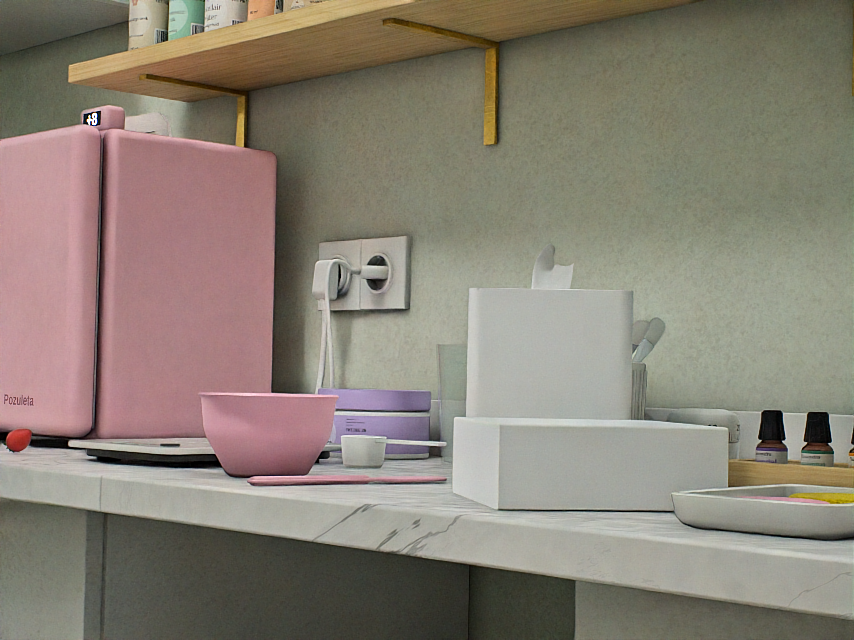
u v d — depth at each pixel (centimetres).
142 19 196.0
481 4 149.4
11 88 242.9
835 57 136.1
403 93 176.8
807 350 136.8
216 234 177.6
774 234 139.8
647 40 151.4
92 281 166.7
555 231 159.0
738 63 143.5
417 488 118.1
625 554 86.6
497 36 163.1
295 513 107.8
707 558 82.5
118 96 220.4
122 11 213.5
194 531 141.9
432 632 161.7
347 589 154.0
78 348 165.4
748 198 142.0
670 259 148.2
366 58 175.7
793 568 78.7
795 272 138.1
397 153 177.1
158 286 172.2
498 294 124.3
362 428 157.5
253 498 111.3
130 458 141.5
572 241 157.3
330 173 185.6
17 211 174.2
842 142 135.2
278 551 148.3
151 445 139.9
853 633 80.4
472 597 165.3
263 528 110.3
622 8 149.8
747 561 80.7
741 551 81.0
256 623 146.5
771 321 139.7
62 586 136.9
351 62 178.1
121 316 168.9
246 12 185.6
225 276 178.3
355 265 180.1
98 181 167.5
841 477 119.4
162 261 172.6
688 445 101.8
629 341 123.6
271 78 188.8
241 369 179.6
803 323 137.3
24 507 142.3
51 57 234.4
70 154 166.5
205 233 176.5
